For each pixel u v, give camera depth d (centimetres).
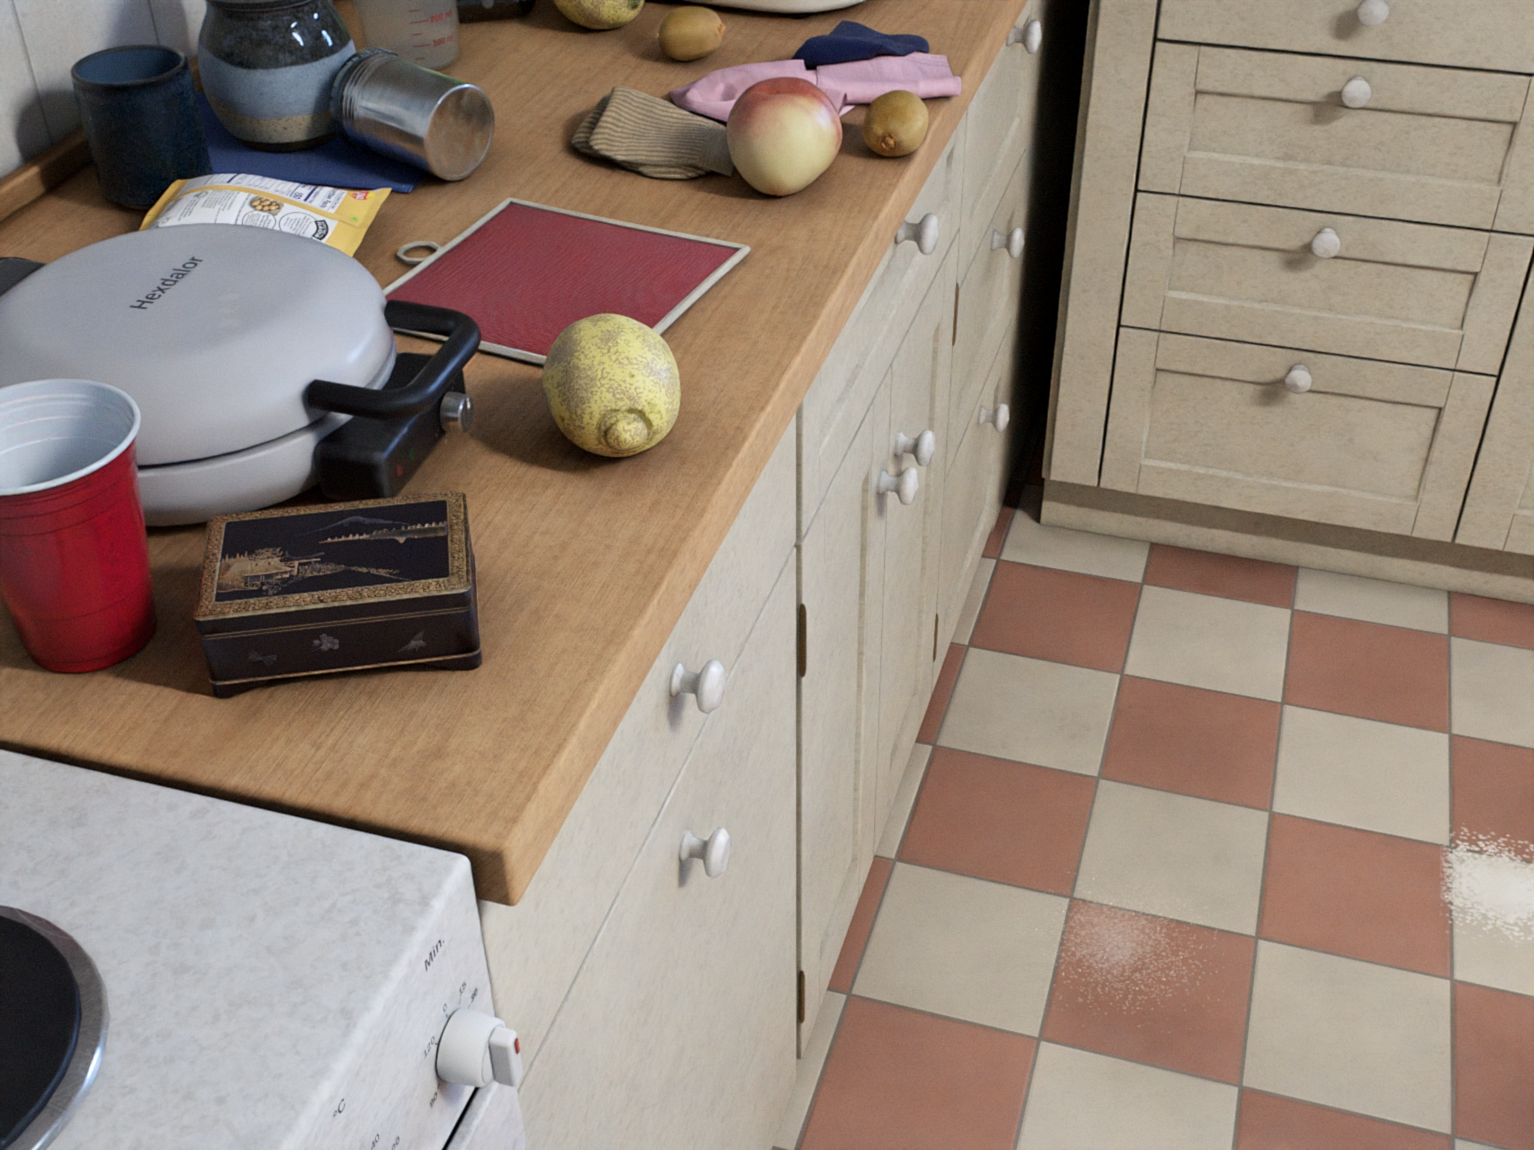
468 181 127.3
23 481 82.9
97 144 120.4
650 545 90.4
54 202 125.0
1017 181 196.6
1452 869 193.4
